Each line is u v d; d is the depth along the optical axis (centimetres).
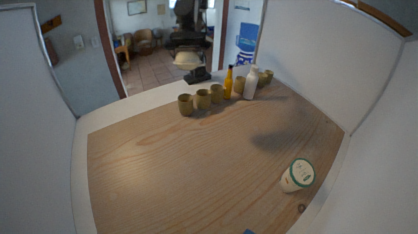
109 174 46.1
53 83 44.3
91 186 40.2
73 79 95.2
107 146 56.1
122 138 60.6
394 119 17.6
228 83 77.3
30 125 22.7
